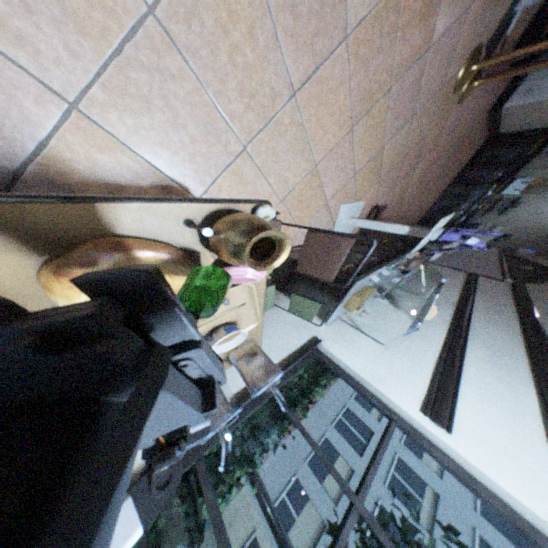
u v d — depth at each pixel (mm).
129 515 204
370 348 1163
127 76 493
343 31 737
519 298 1848
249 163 867
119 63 473
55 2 379
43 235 188
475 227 3911
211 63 573
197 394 67
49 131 477
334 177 1333
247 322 669
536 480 639
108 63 464
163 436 286
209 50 552
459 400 884
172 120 605
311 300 982
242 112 711
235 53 590
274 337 1210
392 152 1596
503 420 812
